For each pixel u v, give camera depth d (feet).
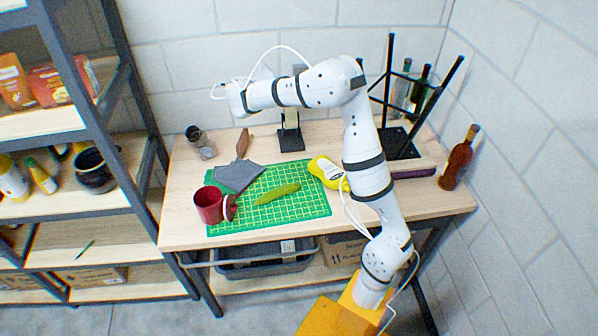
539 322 2.878
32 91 2.877
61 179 3.863
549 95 2.614
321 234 3.948
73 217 3.614
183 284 5.280
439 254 4.985
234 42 3.853
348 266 5.833
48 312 5.497
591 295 2.265
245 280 5.634
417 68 4.519
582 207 2.367
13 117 2.843
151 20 3.469
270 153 4.440
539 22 2.576
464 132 4.049
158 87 4.125
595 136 2.184
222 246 3.818
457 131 4.204
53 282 5.327
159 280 5.736
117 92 3.275
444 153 4.462
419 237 5.653
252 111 2.602
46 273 5.068
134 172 3.958
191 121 4.618
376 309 2.997
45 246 4.586
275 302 5.887
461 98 4.013
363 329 3.343
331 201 3.863
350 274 5.721
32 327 5.247
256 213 3.724
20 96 2.804
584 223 2.351
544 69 2.623
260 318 5.670
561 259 2.614
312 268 5.808
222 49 3.894
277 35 3.878
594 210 2.244
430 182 4.074
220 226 3.594
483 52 3.448
